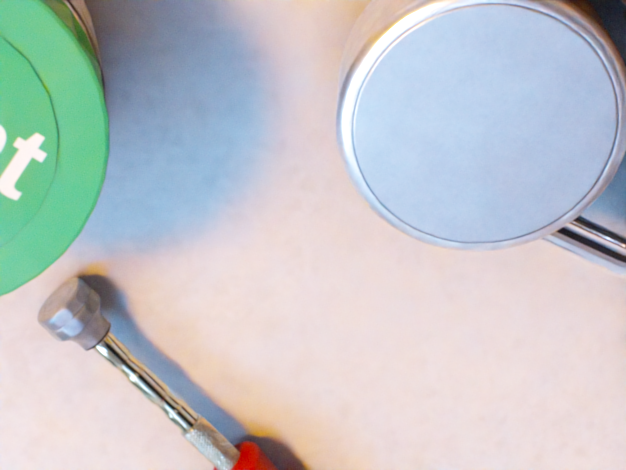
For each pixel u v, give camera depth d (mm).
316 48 280
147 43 275
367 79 253
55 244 241
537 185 262
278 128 285
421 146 259
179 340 298
